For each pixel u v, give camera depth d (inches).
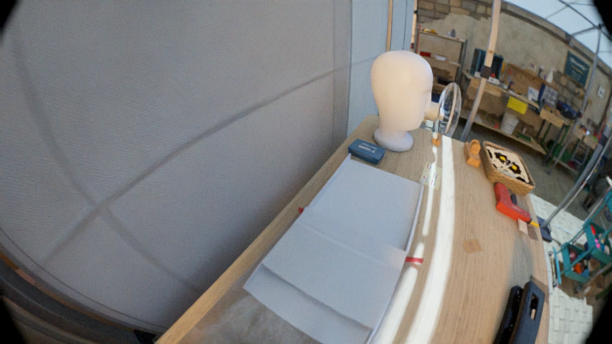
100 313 5.06
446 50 84.16
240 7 8.51
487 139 76.58
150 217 8.36
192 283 12.15
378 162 19.35
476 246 10.67
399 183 16.71
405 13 47.19
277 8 10.66
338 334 7.88
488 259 9.54
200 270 12.69
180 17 6.21
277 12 10.83
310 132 20.84
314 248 11.62
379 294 8.85
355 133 24.73
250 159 14.21
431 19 78.20
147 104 6.75
